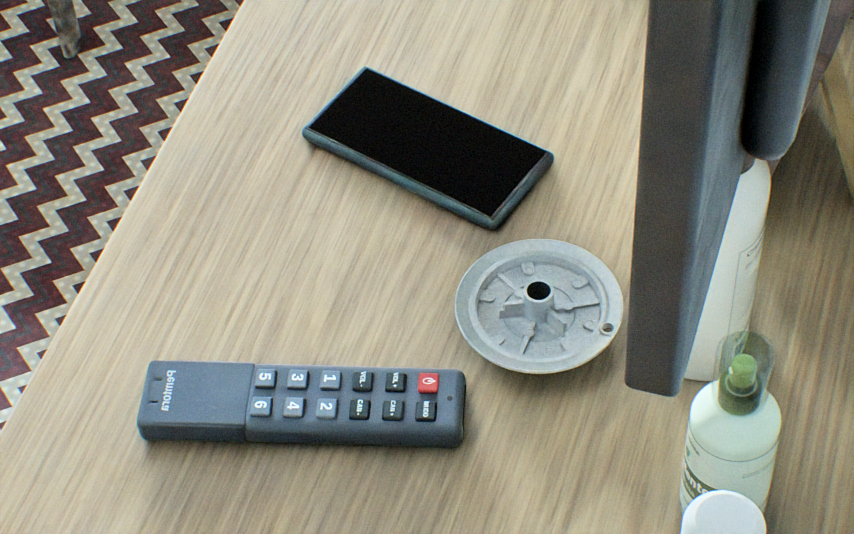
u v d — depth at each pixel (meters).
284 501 0.941
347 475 0.950
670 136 0.523
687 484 0.889
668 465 0.942
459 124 1.100
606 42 1.156
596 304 1.000
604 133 1.103
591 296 1.006
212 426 0.954
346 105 1.117
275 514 0.936
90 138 2.276
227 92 1.146
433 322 1.014
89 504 0.947
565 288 1.010
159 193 1.092
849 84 1.118
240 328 1.019
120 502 0.947
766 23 0.606
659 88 0.509
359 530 0.927
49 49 2.390
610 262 1.035
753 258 0.898
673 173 0.536
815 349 0.986
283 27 1.183
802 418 0.957
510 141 1.088
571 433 0.959
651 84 0.509
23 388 2.022
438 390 0.959
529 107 1.122
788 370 0.978
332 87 1.143
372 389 0.962
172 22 2.412
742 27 0.555
